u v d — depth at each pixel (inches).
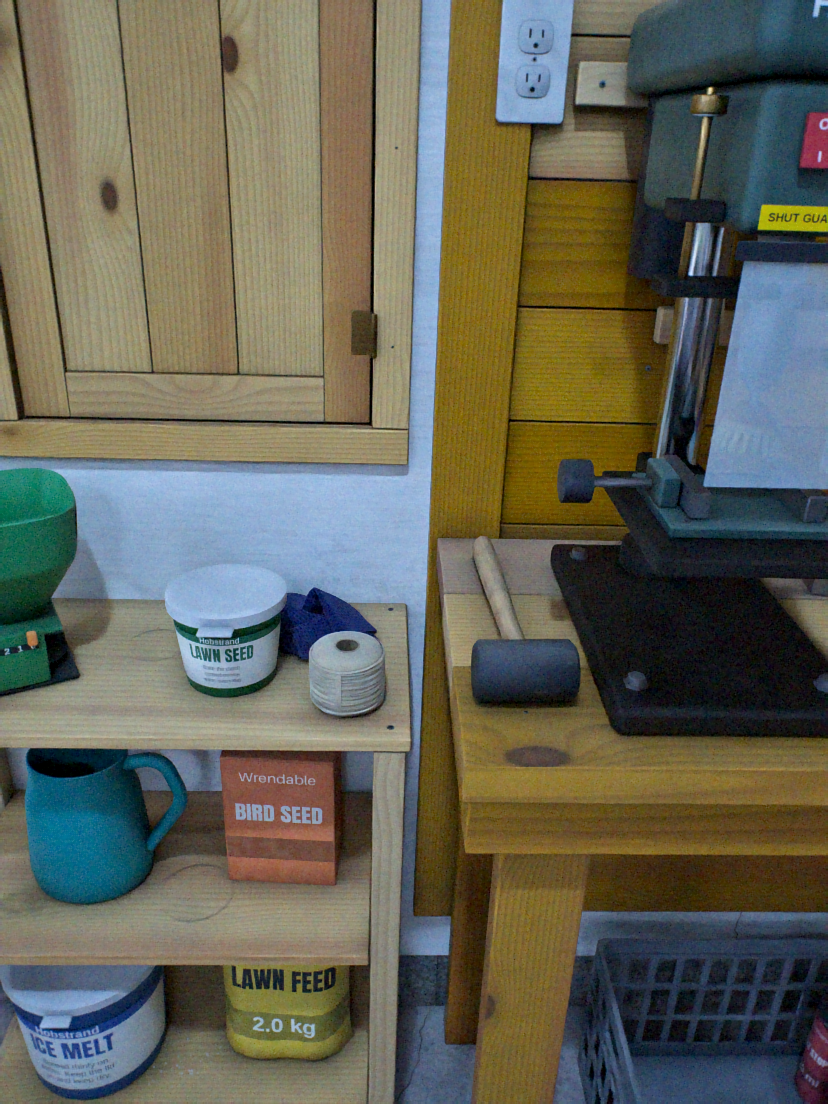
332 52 35.90
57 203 38.23
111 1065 47.27
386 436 42.28
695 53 26.79
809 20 21.98
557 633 35.75
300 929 42.84
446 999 57.24
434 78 36.42
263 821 43.72
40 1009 44.10
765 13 22.18
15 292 39.53
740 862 54.32
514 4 34.17
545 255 38.82
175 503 44.17
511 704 31.14
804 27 22.05
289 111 36.98
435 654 46.91
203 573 39.72
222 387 41.64
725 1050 57.40
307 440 42.27
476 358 40.22
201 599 37.56
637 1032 56.51
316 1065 50.24
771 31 22.20
